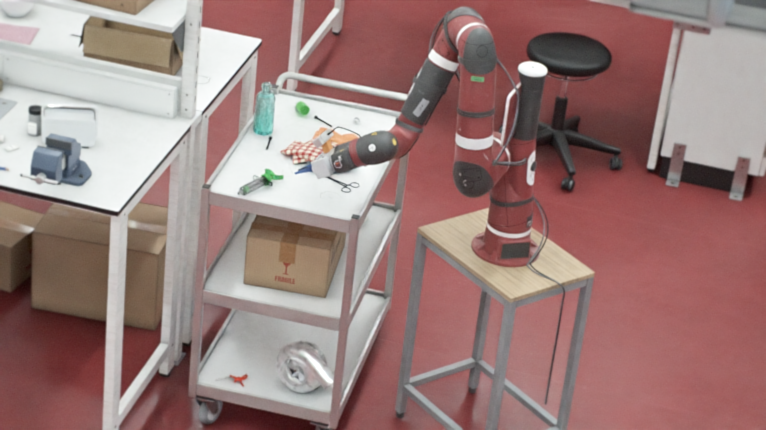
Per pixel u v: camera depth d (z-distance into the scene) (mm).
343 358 5886
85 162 5706
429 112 5667
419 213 7535
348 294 5778
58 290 6628
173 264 6171
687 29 7679
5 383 6279
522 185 5779
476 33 5436
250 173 5883
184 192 6171
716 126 7831
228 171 5880
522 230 5835
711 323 7035
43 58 6086
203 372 6137
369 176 5942
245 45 6563
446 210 7577
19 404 6187
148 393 6308
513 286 5748
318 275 5912
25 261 6792
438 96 5648
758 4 1453
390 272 6574
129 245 6522
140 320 6623
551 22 9301
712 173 7928
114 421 5910
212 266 6019
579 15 9409
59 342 6515
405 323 6831
